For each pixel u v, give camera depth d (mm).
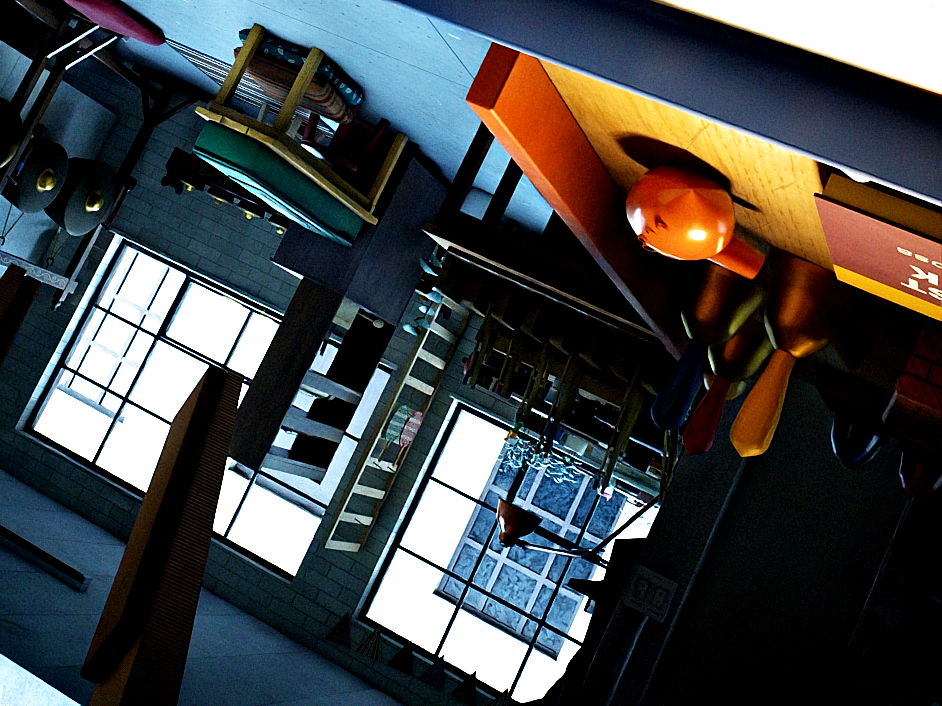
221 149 6097
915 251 715
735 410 3275
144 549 141
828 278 943
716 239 838
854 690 7558
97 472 9113
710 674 3177
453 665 8223
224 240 9247
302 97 6168
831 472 3235
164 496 146
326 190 6750
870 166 415
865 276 823
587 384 3828
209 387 158
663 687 3194
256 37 6264
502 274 3607
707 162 819
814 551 3196
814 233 863
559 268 3520
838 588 3162
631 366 3590
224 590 8578
